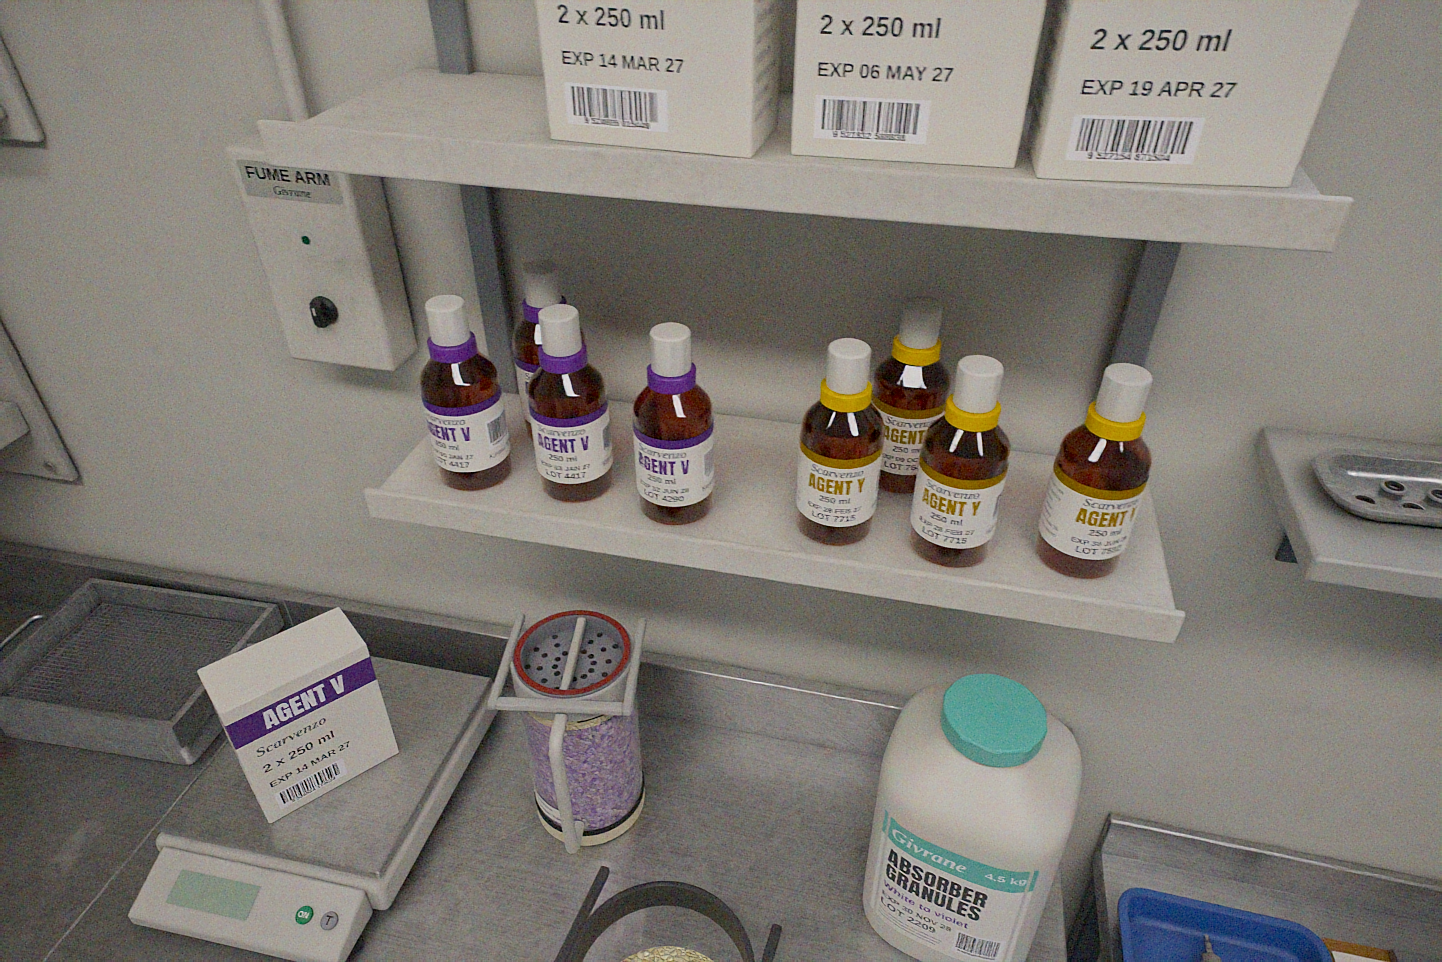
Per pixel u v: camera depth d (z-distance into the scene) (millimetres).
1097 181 556
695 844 1016
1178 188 510
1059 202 525
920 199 541
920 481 701
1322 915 1065
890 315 807
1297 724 960
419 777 1012
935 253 768
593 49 583
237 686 898
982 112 561
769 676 1086
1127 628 682
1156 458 827
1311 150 667
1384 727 937
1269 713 960
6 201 959
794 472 823
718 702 1114
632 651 928
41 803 1066
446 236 864
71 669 1215
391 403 995
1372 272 703
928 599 709
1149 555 734
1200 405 791
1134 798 1075
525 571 1095
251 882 939
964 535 699
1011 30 533
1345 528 681
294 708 921
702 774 1087
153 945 937
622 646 941
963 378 649
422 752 1038
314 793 987
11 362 1068
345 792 998
